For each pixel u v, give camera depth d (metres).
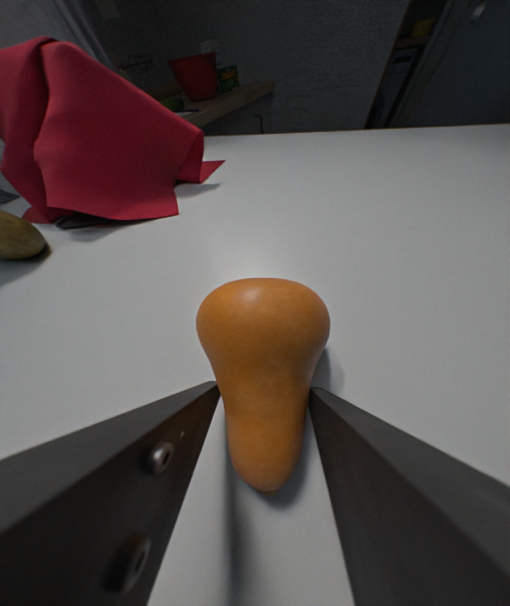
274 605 0.063
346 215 0.184
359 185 0.214
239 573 0.067
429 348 0.104
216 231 0.195
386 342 0.108
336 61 0.796
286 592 0.064
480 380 0.092
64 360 0.128
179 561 0.071
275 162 0.283
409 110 1.608
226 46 0.867
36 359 0.131
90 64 0.166
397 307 0.120
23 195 0.222
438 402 0.089
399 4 0.638
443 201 0.178
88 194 0.198
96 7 0.688
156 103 0.196
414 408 0.089
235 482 0.082
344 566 0.066
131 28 0.787
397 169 0.225
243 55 0.875
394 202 0.187
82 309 0.154
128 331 0.135
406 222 0.167
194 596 0.066
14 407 0.113
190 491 0.082
